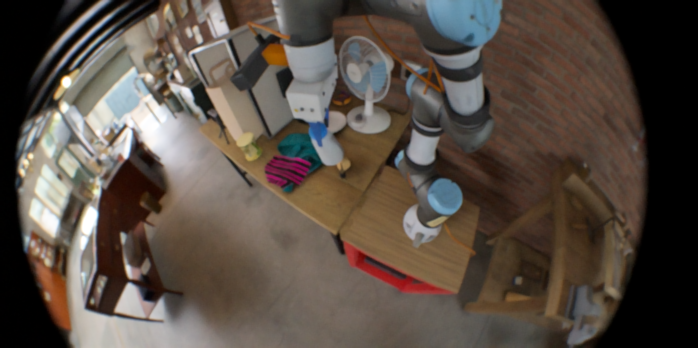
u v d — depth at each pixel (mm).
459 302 833
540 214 536
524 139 499
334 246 1234
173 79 2162
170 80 2122
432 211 381
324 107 250
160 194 1674
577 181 265
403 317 869
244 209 1493
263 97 697
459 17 59
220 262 1208
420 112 299
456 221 512
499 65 407
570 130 272
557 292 164
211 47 756
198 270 1160
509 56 351
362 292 1017
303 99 223
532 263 662
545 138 404
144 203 1323
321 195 625
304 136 780
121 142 1510
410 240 506
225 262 1208
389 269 876
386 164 1167
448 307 835
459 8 54
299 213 1420
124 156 1161
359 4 133
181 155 2147
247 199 1553
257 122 820
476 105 157
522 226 679
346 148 740
